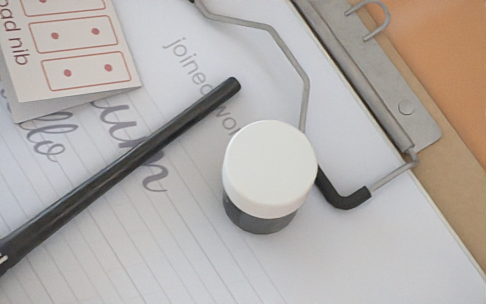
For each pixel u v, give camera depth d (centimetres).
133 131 42.8
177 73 43.8
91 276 40.9
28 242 40.2
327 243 42.0
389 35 45.7
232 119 43.3
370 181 42.9
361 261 41.9
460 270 42.0
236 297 41.0
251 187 38.6
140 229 41.6
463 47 45.8
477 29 46.1
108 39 43.6
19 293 40.5
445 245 42.3
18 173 41.9
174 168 42.5
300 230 42.1
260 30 44.7
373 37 45.1
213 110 43.0
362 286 41.5
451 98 45.0
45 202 41.7
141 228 41.6
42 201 41.7
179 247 41.5
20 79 41.4
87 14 43.7
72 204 40.8
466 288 41.8
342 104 43.9
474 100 45.0
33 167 42.1
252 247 41.7
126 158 41.7
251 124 39.4
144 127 42.9
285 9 45.1
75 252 41.1
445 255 42.2
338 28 45.1
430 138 43.9
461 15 46.2
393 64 44.9
